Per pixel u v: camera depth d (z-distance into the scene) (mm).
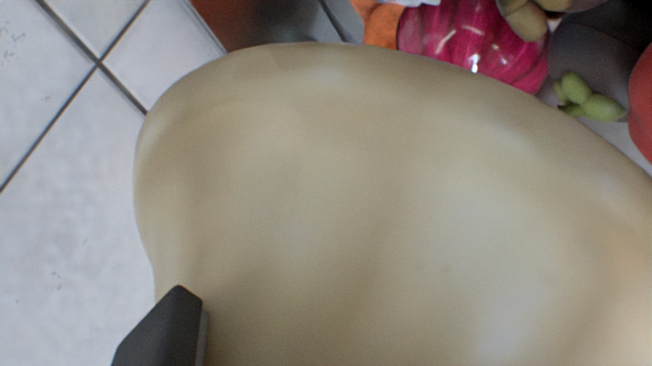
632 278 124
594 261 123
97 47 677
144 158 146
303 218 124
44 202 695
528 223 121
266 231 126
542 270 121
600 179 121
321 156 125
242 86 130
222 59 134
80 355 783
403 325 119
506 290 121
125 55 698
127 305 801
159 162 142
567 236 122
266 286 123
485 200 121
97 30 671
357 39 824
